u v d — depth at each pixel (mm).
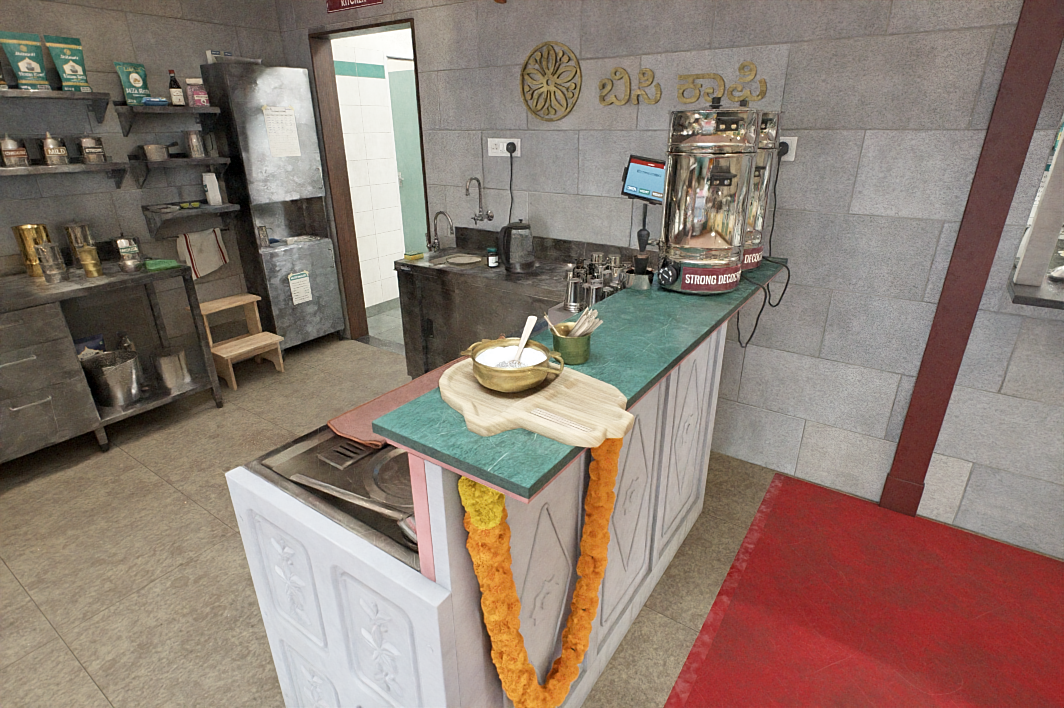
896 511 2351
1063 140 1721
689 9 2230
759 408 2595
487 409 863
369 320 4730
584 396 880
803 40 2047
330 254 4014
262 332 3757
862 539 2198
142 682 1659
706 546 2174
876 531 2240
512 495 741
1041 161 1786
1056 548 2096
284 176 3604
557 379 939
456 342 3020
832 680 1644
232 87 3230
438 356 3142
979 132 1849
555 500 1189
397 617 985
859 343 2261
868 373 2277
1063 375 1924
